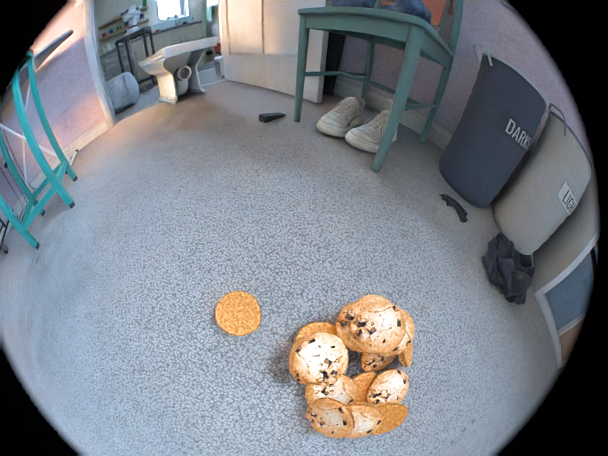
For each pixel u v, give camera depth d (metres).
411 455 0.101
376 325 0.218
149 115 0.899
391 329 0.204
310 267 0.349
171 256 0.351
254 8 0.630
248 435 0.166
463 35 0.265
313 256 0.363
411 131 0.766
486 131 0.310
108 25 0.848
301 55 0.490
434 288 0.315
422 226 0.412
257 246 0.374
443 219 0.428
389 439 0.143
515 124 0.205
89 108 0.669
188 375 0.221
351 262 0.356
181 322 0.275
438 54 0.291
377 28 0.263
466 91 0.445
